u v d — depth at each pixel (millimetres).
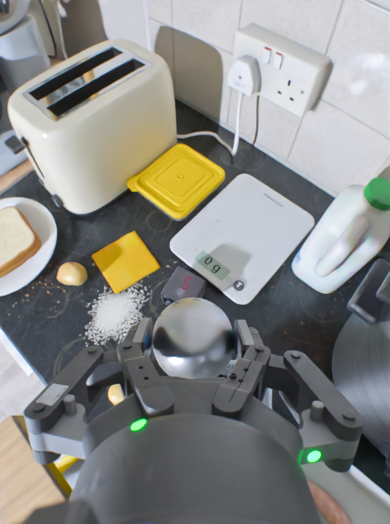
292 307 497
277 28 432
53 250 526
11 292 513
